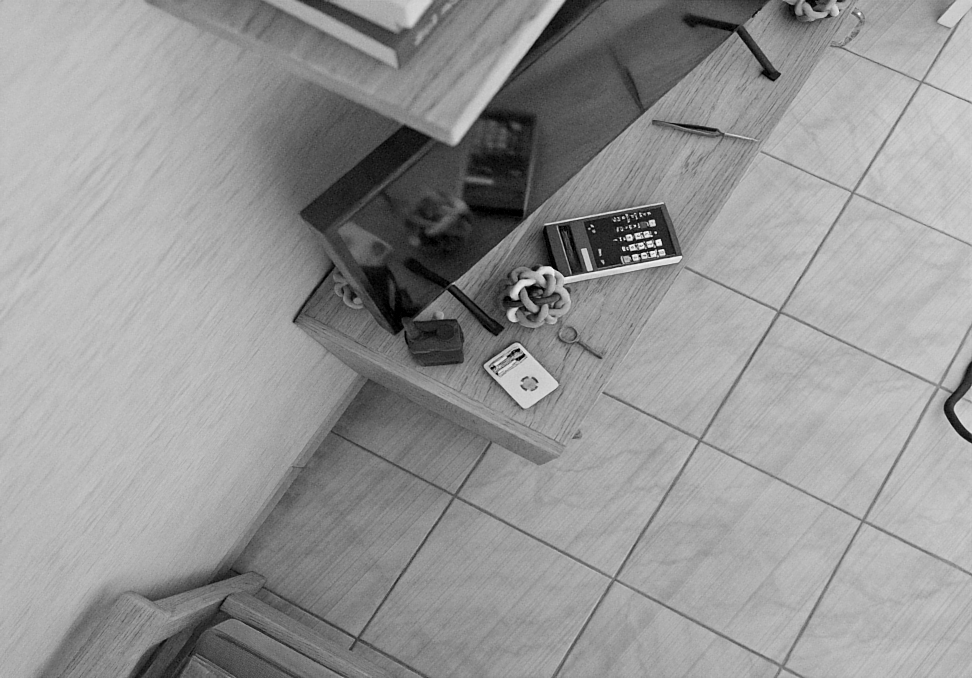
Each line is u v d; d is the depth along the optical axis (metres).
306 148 0.828
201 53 0.589
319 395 1.449
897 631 1.557
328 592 1.581
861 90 1.837
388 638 1.560
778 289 1.724
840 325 1.705
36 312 0.597
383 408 1.668
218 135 0.671
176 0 0.482
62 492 0.801
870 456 1.638
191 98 0.610
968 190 1.777
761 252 1.745
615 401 1.668
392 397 1.673
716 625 1.562
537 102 0.731
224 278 0.838
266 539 1.606
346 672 1.287
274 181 0.808
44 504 0.783
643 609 1.570
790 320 1.708
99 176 0.570
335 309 1.082
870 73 1.847
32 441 0.697
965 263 1.736
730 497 1.620
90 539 0.930
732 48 1.174
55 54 0.472
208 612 1.280
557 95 0.757
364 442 1.651
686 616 1.568
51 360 0.651
